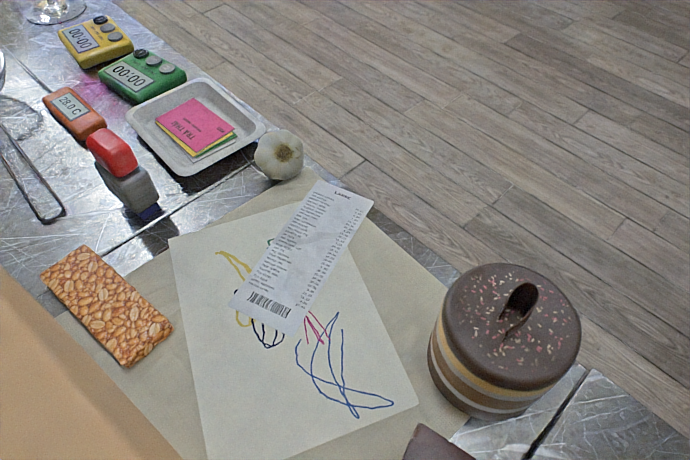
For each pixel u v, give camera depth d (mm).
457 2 2254
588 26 2125
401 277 395
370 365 348
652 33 2091
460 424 324
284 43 2035
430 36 2072
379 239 419
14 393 70
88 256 390
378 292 386
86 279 377
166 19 2154
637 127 1708
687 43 2043
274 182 462
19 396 70
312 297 382
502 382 269
